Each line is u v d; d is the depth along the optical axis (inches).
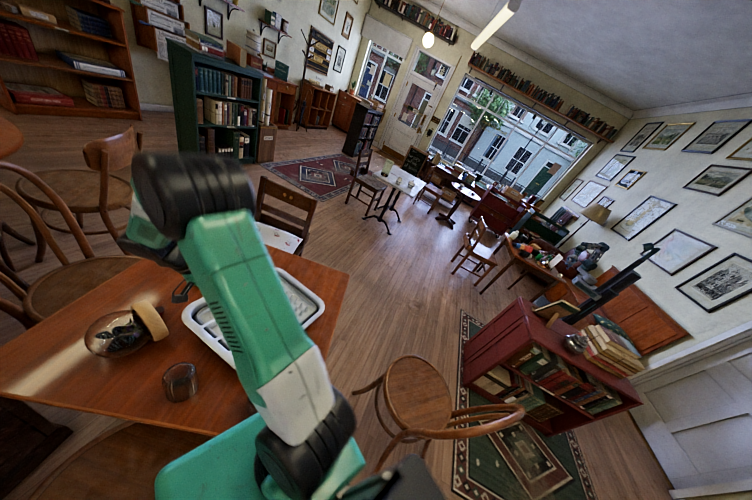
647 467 80.78
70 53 89.46
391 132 279.80
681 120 156.52
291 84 170.85
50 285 34.44
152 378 23.36
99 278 37.83
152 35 102.00
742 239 94.73
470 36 218.22
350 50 239.84
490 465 58.71
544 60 203.67
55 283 34.87
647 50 129.20
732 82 119.13
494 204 203.14
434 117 257.22
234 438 15.60
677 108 163.01
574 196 224.13
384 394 43.88
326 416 13.36
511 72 215.16
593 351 59.46
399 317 84.77
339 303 40.85
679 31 107.73
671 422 87.21
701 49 110.54
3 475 29.24
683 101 154.96
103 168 42.79
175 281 31.63
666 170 145.87
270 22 146.36
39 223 32.95
